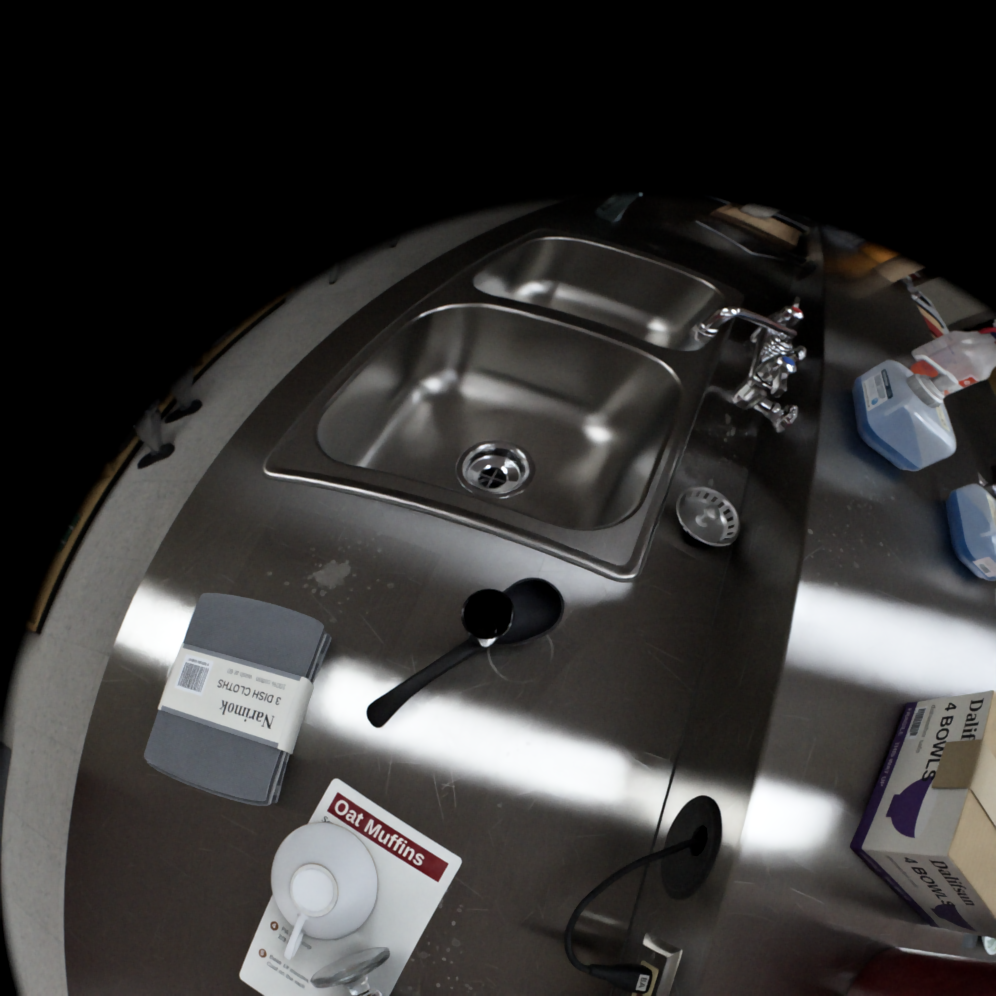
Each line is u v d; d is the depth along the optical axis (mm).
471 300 426
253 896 403
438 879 469
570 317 483
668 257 540
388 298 376
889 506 491
